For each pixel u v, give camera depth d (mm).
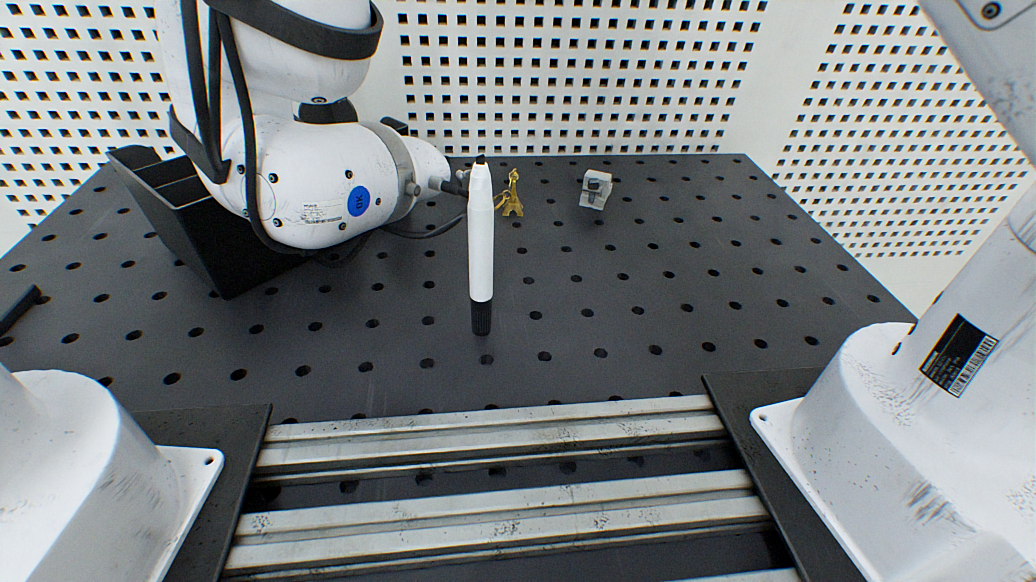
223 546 261
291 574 275
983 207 916
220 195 319
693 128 753
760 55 689
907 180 858
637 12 637
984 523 211
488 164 686
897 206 895
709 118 756
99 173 622
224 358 404
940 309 237
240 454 301
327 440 324
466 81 686
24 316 430
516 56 659
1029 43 105
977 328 215
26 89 628
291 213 289
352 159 306
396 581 285
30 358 396
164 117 667
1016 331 202
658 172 690
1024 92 111
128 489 227
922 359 243
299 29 237
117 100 647
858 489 262
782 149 793
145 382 383
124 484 224
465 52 649
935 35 699
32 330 418
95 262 490
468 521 288
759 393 354
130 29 595
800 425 308
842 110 757
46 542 190
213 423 317
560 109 713
